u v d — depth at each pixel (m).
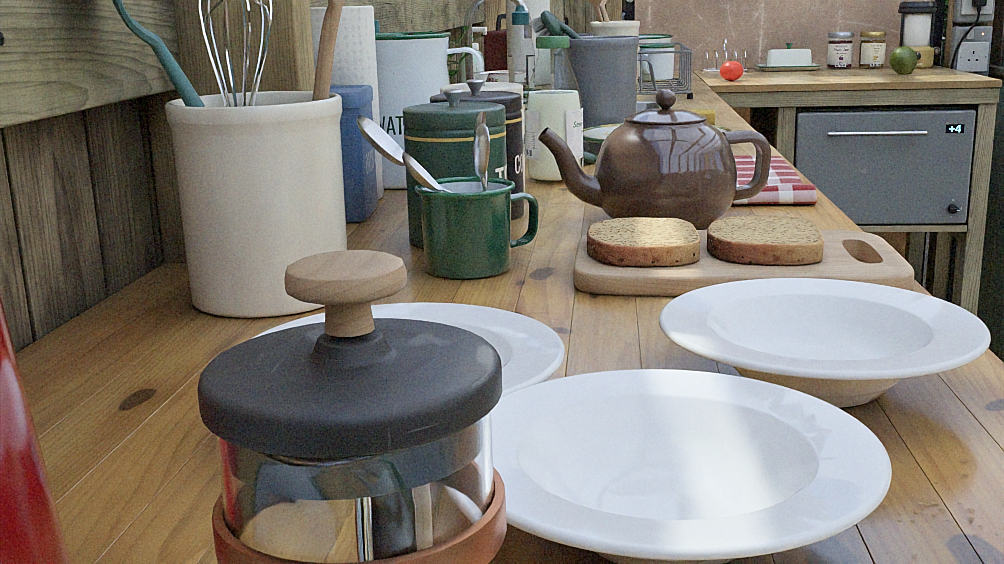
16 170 0.743
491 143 0.979
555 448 0.489
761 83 2.683
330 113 0.793
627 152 1.013
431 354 0.260
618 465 0.499
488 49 2.936
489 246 0.886
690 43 3.254
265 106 0.755
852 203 2.722
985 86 2.609
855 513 0.391
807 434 0.468
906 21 3.018
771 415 0.491
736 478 0.481
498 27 2.929
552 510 0.402
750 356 0.563
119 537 0.474
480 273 0.889
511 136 1.098
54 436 0.588
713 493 0.475
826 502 0.403
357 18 1.184
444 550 0.244
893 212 2.719
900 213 2.718
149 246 0.961
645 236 0.877
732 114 2.029
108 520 0.490
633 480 0.489
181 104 0.825
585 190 1.045
